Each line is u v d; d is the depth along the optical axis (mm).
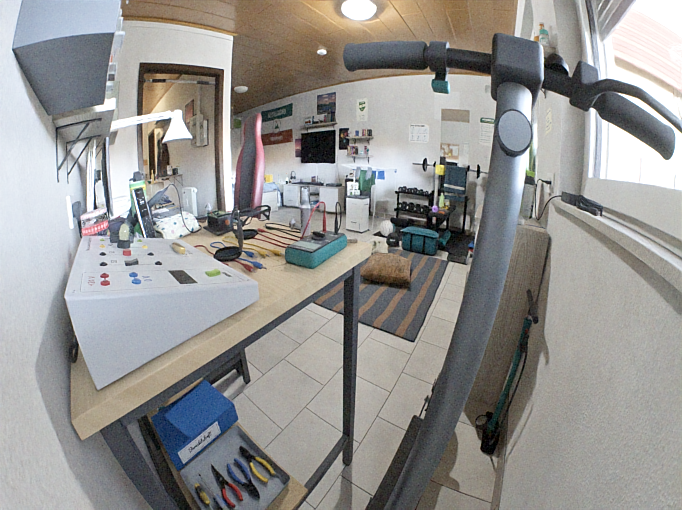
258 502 566
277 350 1552
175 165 3856
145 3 1223
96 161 1445
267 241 665
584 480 212
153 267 302
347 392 779
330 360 1499
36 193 144
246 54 3139
